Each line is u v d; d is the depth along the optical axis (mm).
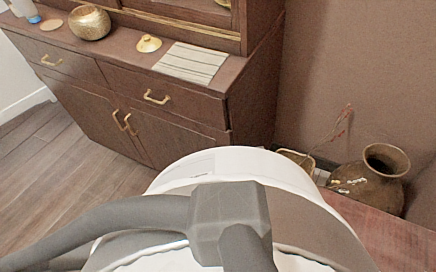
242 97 813
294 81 1107
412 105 951
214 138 884
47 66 1105
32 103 1403
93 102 1145
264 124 1166
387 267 425
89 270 54
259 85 921
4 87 1294
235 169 94
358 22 837
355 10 818
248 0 652
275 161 104
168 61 785
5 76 1277
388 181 883
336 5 832
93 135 1484
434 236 446
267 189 62
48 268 101
